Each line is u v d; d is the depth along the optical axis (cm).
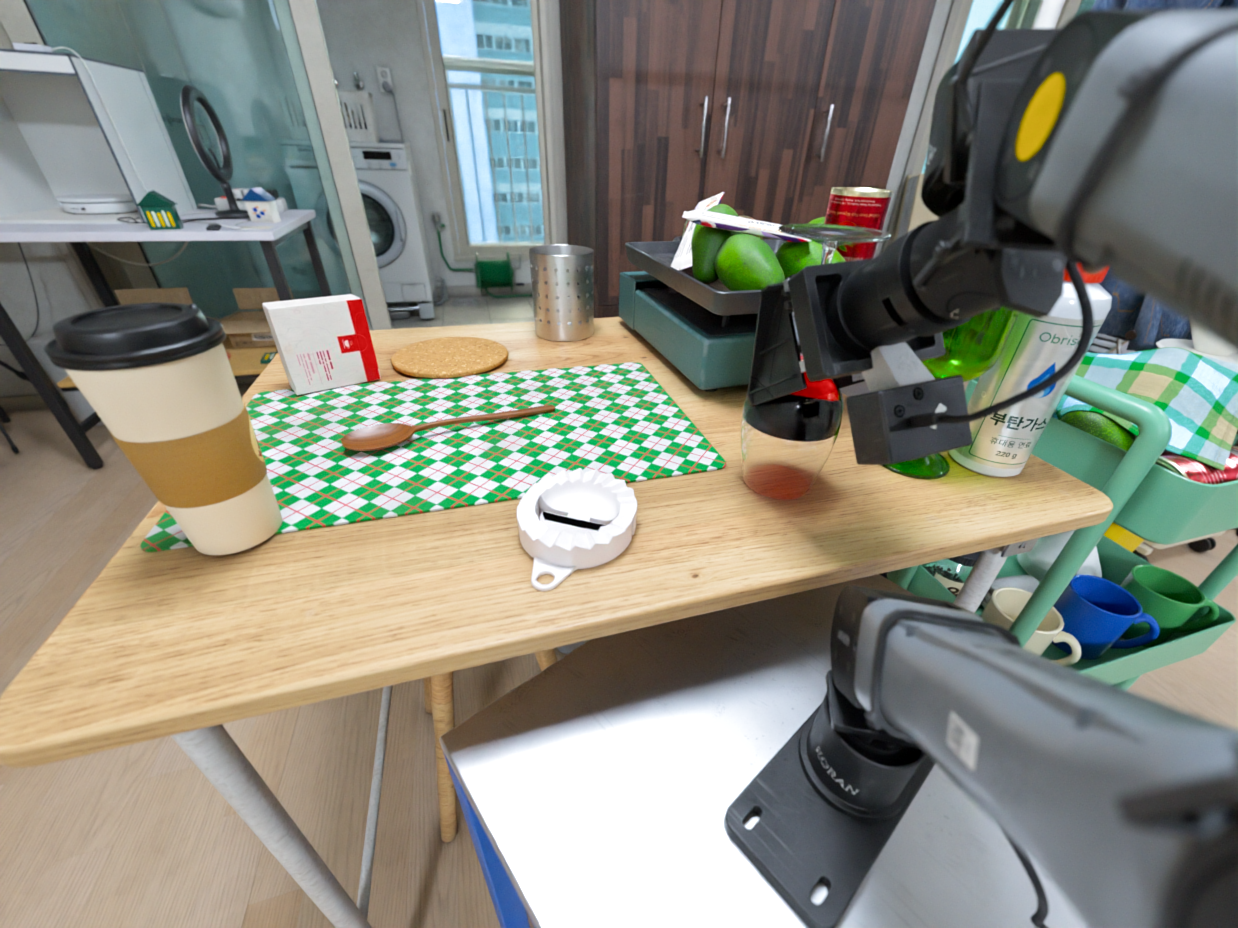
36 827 83.7
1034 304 23.1
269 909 75.9
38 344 195.2
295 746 96.1
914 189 259.1
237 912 75.5
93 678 28.9
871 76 177.7
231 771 36.7
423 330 83.3
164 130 170.1
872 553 40.3
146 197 139.2
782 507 45.1
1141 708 13.5
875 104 183.2
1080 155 14.5
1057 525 45.0
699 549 40.0
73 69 132.5
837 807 31.6
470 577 36.6
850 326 32.3
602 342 81.3
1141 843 9.5
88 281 189.1
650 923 27.6
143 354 28.5
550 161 212.9
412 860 81.5
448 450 50.9
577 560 37.1
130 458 32.2
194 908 75.7
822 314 33.7
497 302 366.3
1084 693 14.3
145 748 94.9
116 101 147.4
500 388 64.1
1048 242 20.9
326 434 52.8
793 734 35.9
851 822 31.3
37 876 78.3
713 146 174.6
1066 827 11.7
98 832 83.4
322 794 89.2
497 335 82.4
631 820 31.8
